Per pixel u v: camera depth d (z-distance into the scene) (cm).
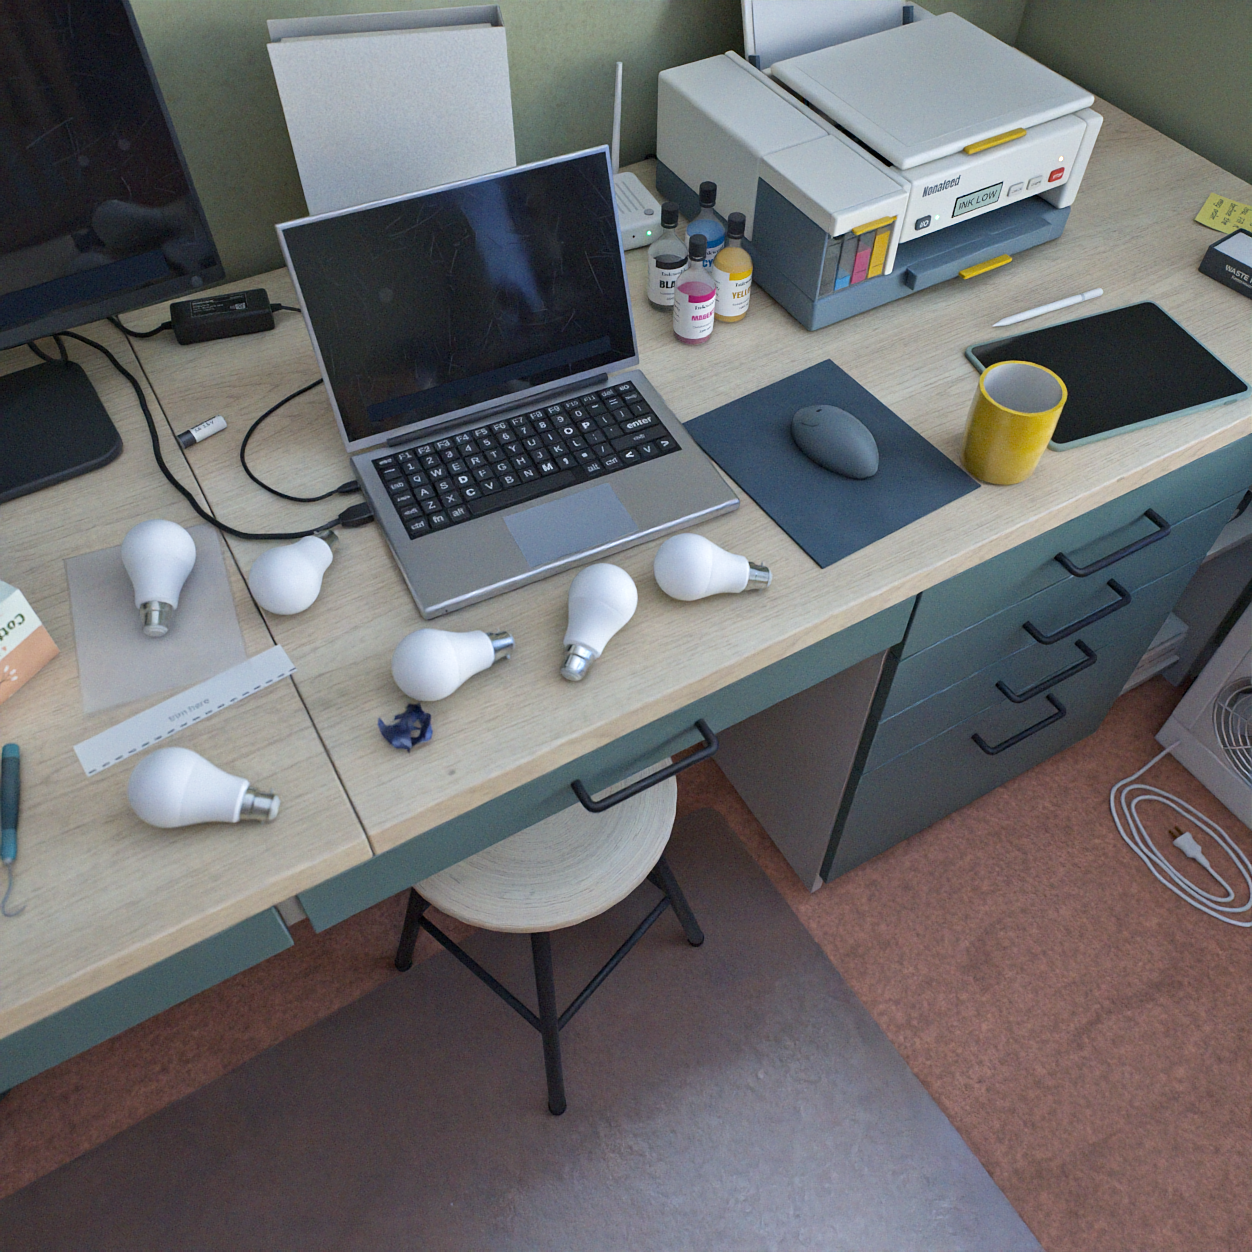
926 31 132.7
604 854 114.4
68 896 81.8
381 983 152.9
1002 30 166.1
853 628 103.2
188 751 84.0
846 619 100.9
